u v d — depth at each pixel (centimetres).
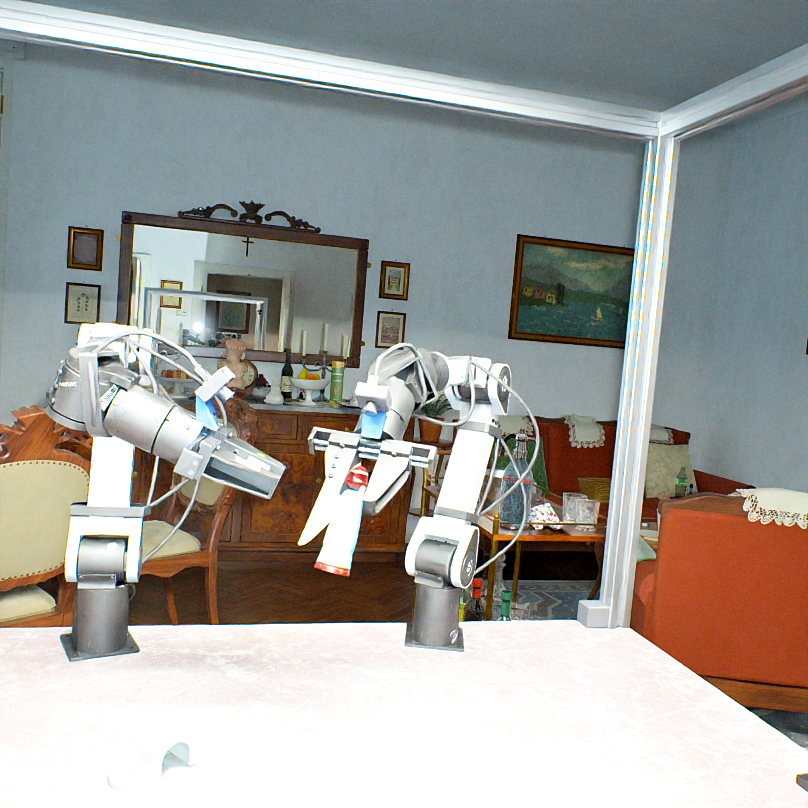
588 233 529.7
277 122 470.4
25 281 442.9
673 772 85.1
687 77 478.2
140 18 443.2
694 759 88.3
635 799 79.2
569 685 105.6
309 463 443.8
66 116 440.4
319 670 104.0
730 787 82.9
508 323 520.8
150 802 72.2
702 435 567.6
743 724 98.1
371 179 488.2
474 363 112.4
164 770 77.6
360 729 89.0
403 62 482.7
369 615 372.6
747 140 538.9
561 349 532.6
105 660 101.8
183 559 292.8
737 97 105.4
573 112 120.4
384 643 115.2
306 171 477.5
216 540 303.1
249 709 91.6
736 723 98.2
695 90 499.4
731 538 254.5
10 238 438.9
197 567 426.2
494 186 509.4
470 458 120.2
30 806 70.2
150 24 103.5
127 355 94.7
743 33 410.0
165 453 79.6
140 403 78.9
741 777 85.2
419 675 105.0
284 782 77.2
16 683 93.5
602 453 520.3
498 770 82.6
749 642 256.3
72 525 102.7
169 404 80.5
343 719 91.0
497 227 512.5
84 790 73.3
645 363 127.6
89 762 78.0
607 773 83.8
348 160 483.4
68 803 71.1
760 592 254.9
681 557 256.4
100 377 77.9
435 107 117.3
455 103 114.8
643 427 127.6
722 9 384.8
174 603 337.7
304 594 395.5
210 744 83.2
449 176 501.0
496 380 112.9
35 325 446.4
